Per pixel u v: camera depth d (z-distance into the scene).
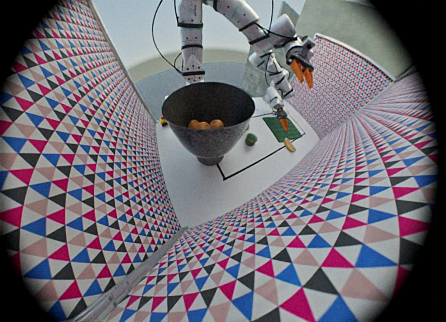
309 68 0.118
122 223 0.120
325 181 0.120
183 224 0.400
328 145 0.296
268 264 0.059
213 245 0.163
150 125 0.529
